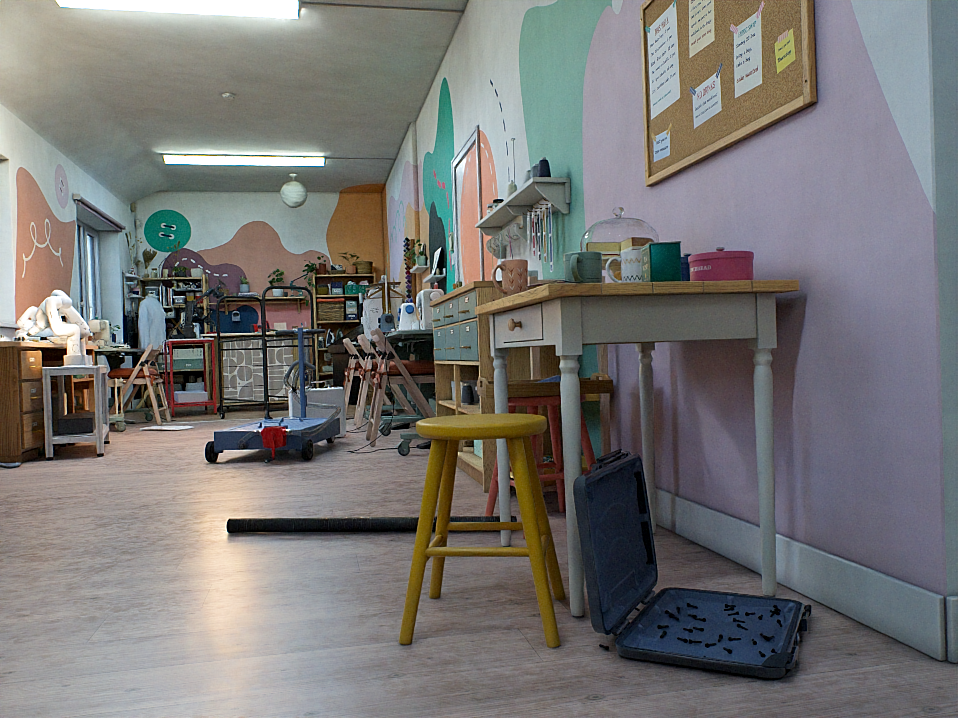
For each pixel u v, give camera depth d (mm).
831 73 1728
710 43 2211
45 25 5603
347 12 5560
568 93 3452
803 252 1848
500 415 1867
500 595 1953
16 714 1376
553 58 3641
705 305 1825
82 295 9376
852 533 1714
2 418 4885
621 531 1769
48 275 7313
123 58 6257
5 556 2534
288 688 1445
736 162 2123
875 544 1644
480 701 1364
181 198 11175
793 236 1884
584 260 1811
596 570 1543
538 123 3912
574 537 1766
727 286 1789
